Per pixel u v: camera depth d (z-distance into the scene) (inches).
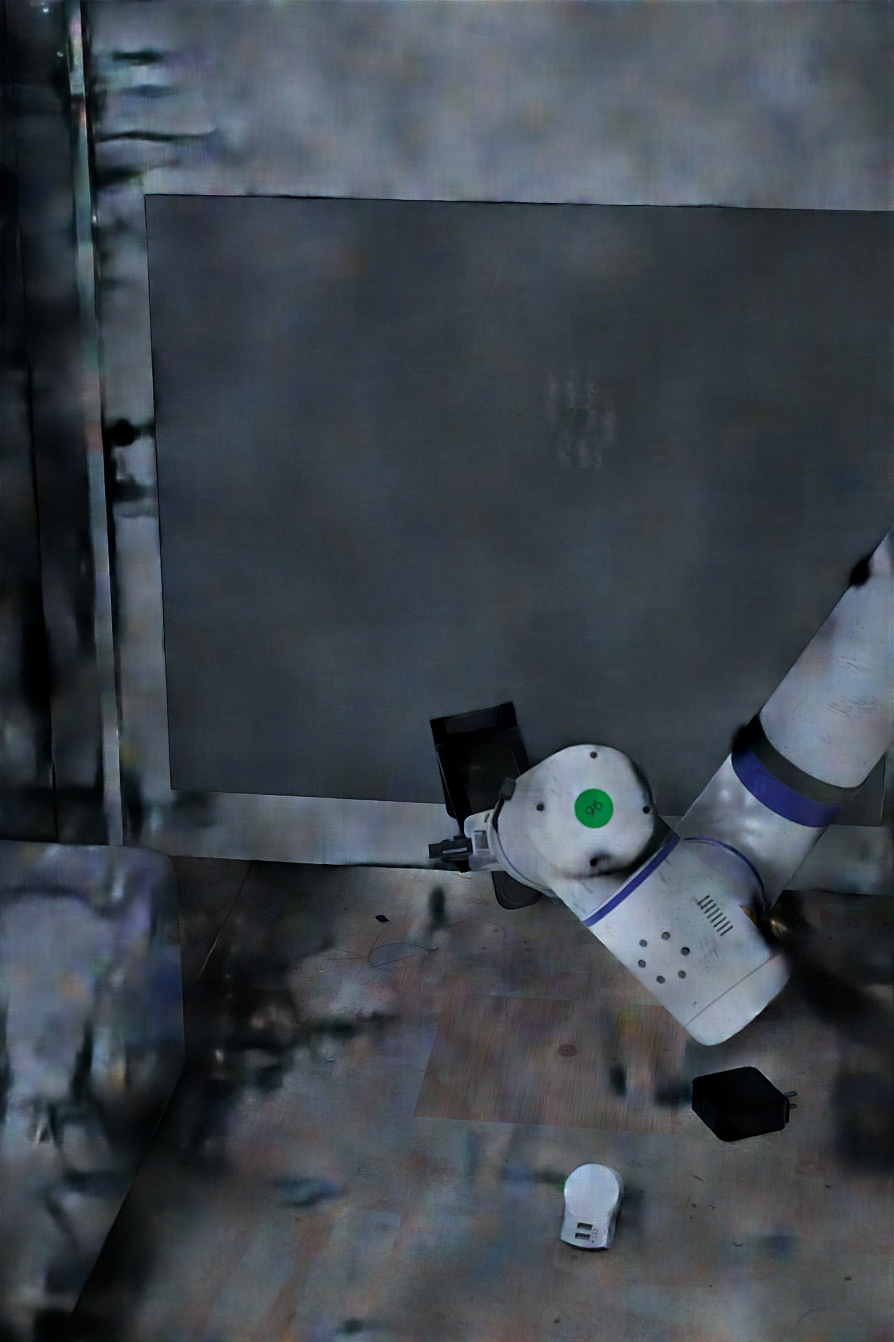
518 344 103.77
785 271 101.34
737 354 102.75
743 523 105.16
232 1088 95.49
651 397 103.82
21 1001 81.83
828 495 104.29
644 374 103.53
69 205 102.91
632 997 101.92
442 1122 93.22
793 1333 81.43
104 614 110.12
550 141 100.91
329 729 110.79
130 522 108.81
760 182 100.41
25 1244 75.32
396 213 102.55
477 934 106.98
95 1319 82.20
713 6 98.31
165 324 105.40
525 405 104.62
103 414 107.37
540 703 109.10
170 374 106.12
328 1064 97.11
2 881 89.88
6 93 101.18
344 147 102.05
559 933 107.02
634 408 104.07
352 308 104.14
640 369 103.47
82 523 107.63
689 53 99.04
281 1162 90.78
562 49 99.61
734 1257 85.32
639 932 78.21
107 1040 83.64
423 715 109.99
